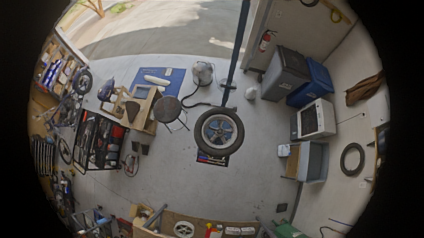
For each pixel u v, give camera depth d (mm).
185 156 1744
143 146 1687
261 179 1626
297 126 1592
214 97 2031
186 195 1561
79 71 1556
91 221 810
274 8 920
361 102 618
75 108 1646
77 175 1486
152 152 1753
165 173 1659
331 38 866
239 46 558
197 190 1589
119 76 2223
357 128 672
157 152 1755
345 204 480
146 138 1818
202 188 1600
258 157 1733
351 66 720
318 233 591
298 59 1203
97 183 1506
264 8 972
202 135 946
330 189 851
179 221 1257
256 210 1463
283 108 1979
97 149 1282
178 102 1327
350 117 811
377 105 323
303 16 835
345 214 388
